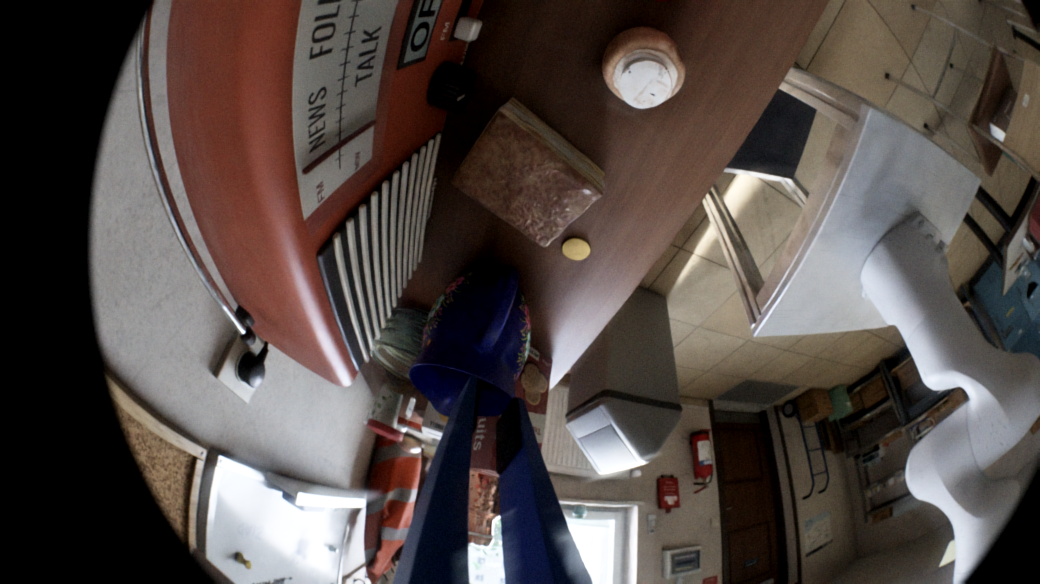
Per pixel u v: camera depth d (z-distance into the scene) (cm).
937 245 27.2
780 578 131.6
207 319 12.6
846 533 157.6
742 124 19.4
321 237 9.1
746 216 123.4
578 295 31.8
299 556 16.8
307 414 34.0
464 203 25.1
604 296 31.7
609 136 20.9
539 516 6.0
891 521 123.4
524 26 16.1
